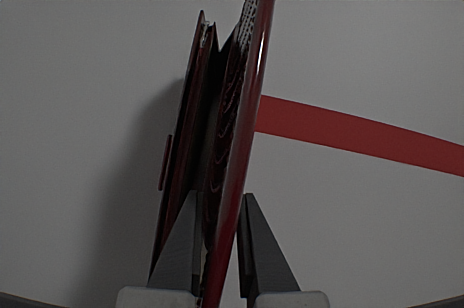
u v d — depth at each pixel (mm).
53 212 268
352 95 279
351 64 279
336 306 274
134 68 273
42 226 267
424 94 282
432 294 278
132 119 272
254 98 75
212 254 74
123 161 271
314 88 278
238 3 277
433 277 278
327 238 275
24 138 268
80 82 271
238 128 75
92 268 268
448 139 282
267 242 77
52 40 271
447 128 282
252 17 89
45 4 271
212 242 76
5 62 268
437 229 279
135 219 270
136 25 274
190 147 178
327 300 60
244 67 79
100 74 272
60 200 268
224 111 132
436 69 283
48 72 270
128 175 271
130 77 273
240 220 87
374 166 278
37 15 270
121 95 272
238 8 277
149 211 271
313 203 276
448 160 281
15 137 268
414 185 279
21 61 269
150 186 271
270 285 65
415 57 282
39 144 268
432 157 280
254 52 76
